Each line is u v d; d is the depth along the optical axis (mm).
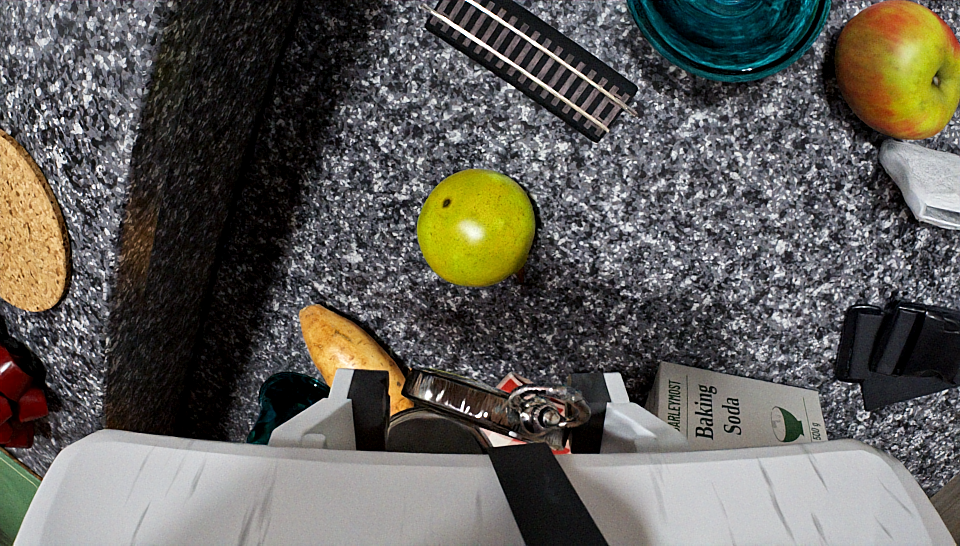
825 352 439
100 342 298
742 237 414
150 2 207
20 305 293
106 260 269
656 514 129
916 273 396
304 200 469
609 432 181
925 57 276
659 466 143
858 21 302
